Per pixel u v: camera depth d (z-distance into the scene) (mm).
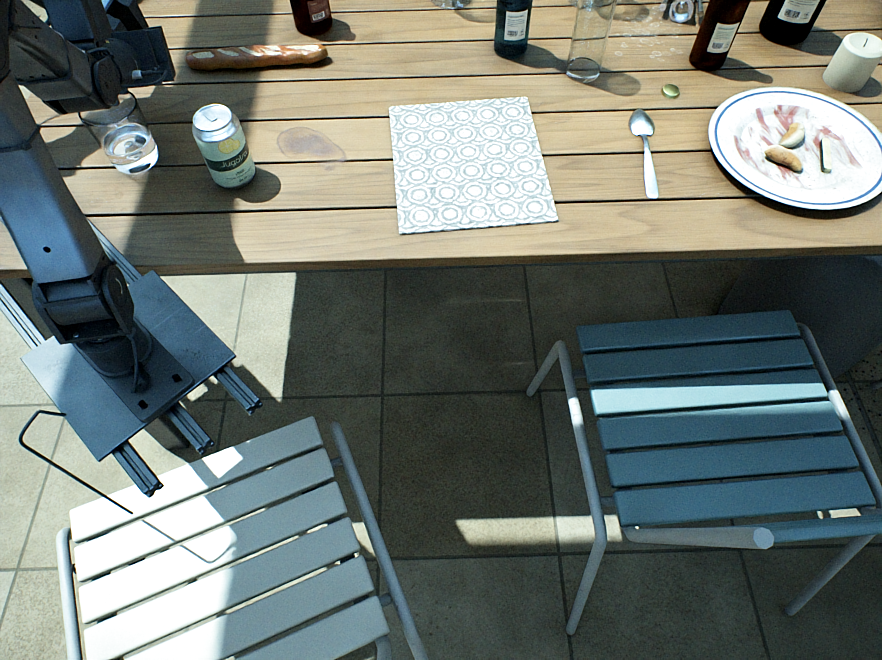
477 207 921
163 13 1198
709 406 1084
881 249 888
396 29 1161
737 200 927
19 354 1672
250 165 935
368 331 1695
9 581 1370
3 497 1468
